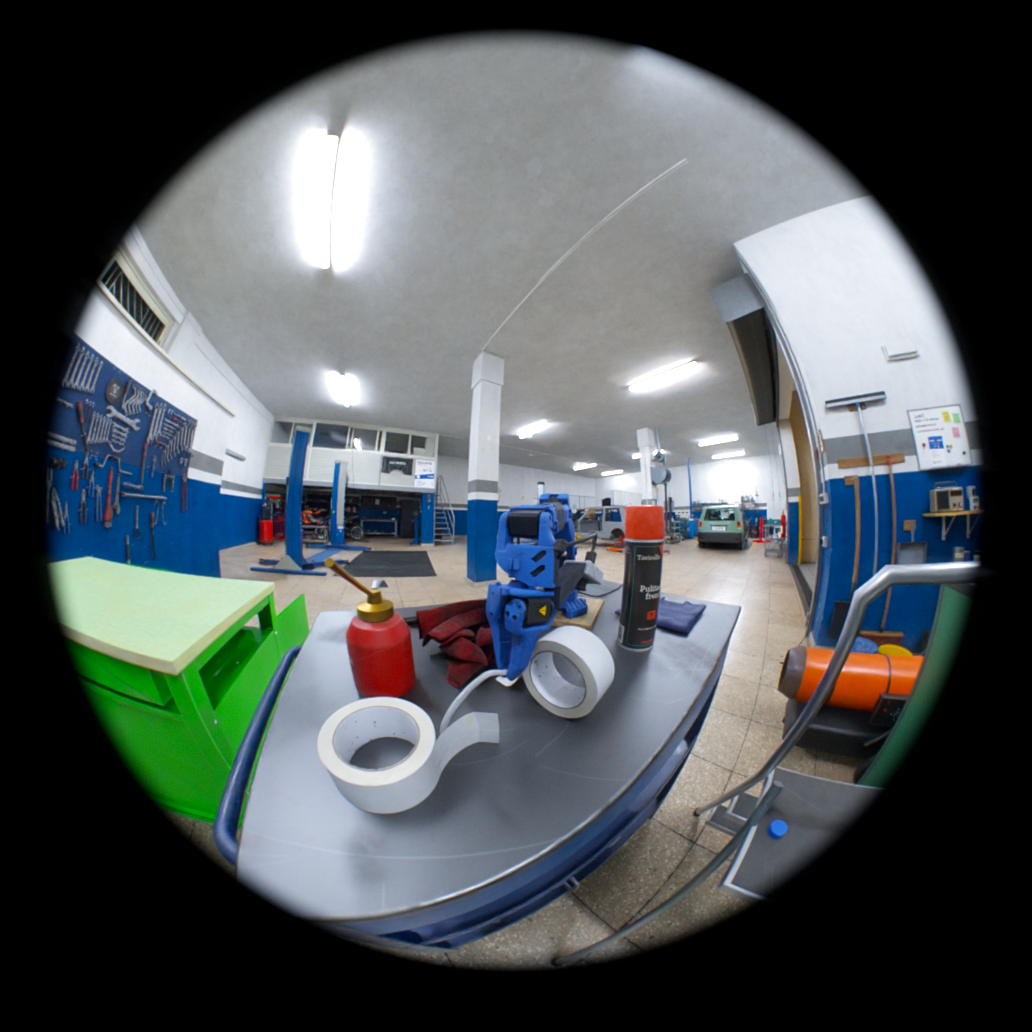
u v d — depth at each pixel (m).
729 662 1.108
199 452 1.224
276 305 1.774
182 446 0.946
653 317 2.571
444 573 4.252
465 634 0.295
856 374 0.521
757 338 1.628
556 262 1.934
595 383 4.693
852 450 0.662
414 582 3.517
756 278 1.037
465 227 1.487
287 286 1.574
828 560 0.834
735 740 0.504
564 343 3.485
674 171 0.592
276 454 5.231
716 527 5.853
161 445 0.675
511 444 9.540
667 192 0.824
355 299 2.205
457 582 3.709
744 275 1.230
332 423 6.250
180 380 0.741
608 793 0.091
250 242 0.744
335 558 4.552
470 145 0.624
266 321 1.953
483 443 3.706
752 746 0.422
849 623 0.084
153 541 0.599
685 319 2.429
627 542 0.343
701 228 1.052
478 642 0.295
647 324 2.741
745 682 0.853
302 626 0.873
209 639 0.214
